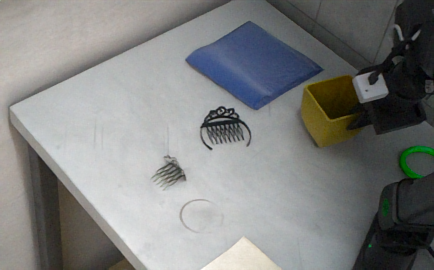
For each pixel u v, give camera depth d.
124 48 1.449
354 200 1.195
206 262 1.135
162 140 1.285
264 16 1.469
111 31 1.395
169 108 1.329
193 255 1.143
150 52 1.418
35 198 1.533
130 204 1.205
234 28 1.451
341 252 1.138
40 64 1.348
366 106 1.124
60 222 1.748
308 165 1.241
